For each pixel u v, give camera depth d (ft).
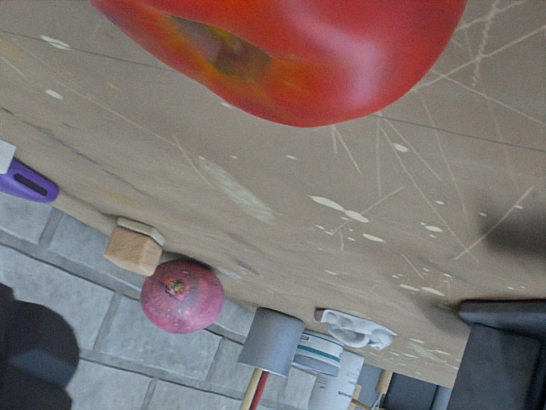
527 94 0.674
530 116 0.713
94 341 2.466
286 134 0.966
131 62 0.892
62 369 0.311
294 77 0.358
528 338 1.619
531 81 0.650
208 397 3.231
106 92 1.028
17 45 0.963
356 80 0.359
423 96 0.738
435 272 1.473
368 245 1.423
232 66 0.376
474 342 1.638
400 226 1.224
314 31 0.324
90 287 2.385
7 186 1.657
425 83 0.711
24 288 2.144
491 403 1.602
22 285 2.135
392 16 0.334
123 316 2.568
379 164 0.968
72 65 0.969
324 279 1.940
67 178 1.678
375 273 1.663
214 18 0.319
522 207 0.959
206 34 0.366
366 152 0.940
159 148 1.214
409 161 0.924
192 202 1.526
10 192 1.703
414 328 2.313
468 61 0.648
